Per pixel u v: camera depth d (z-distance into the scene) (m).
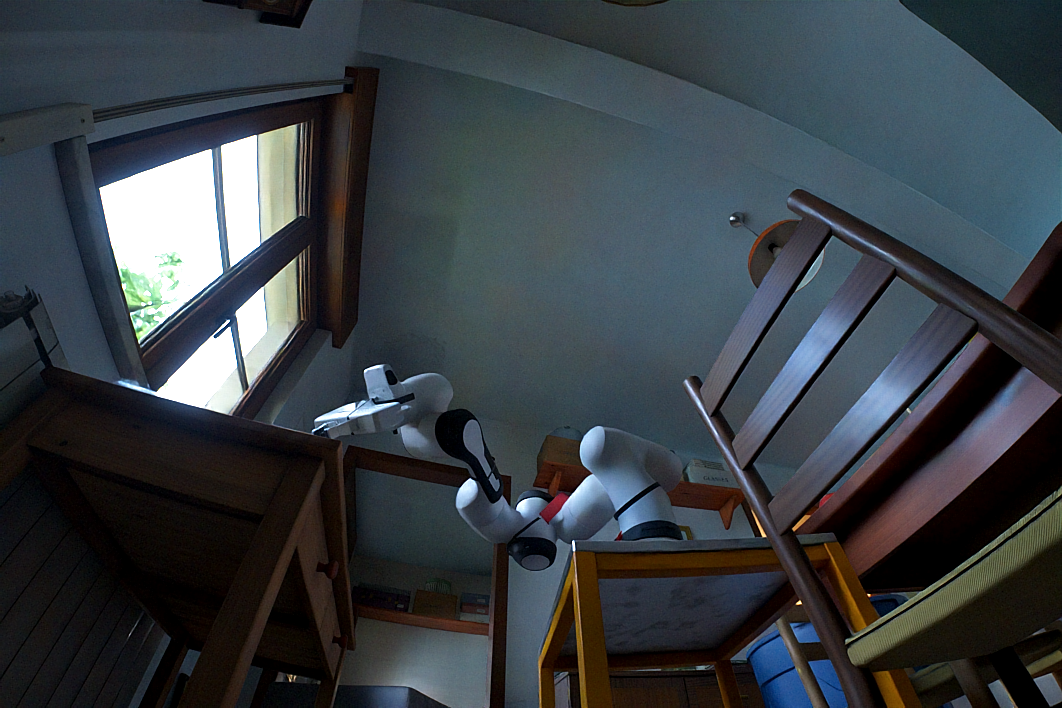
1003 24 0.229
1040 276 0.413
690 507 3.044
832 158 1.916
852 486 0.663
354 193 2.053
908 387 0.343
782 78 1.936
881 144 2.087
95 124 0.596
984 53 0.288
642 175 2.268
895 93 1.918
